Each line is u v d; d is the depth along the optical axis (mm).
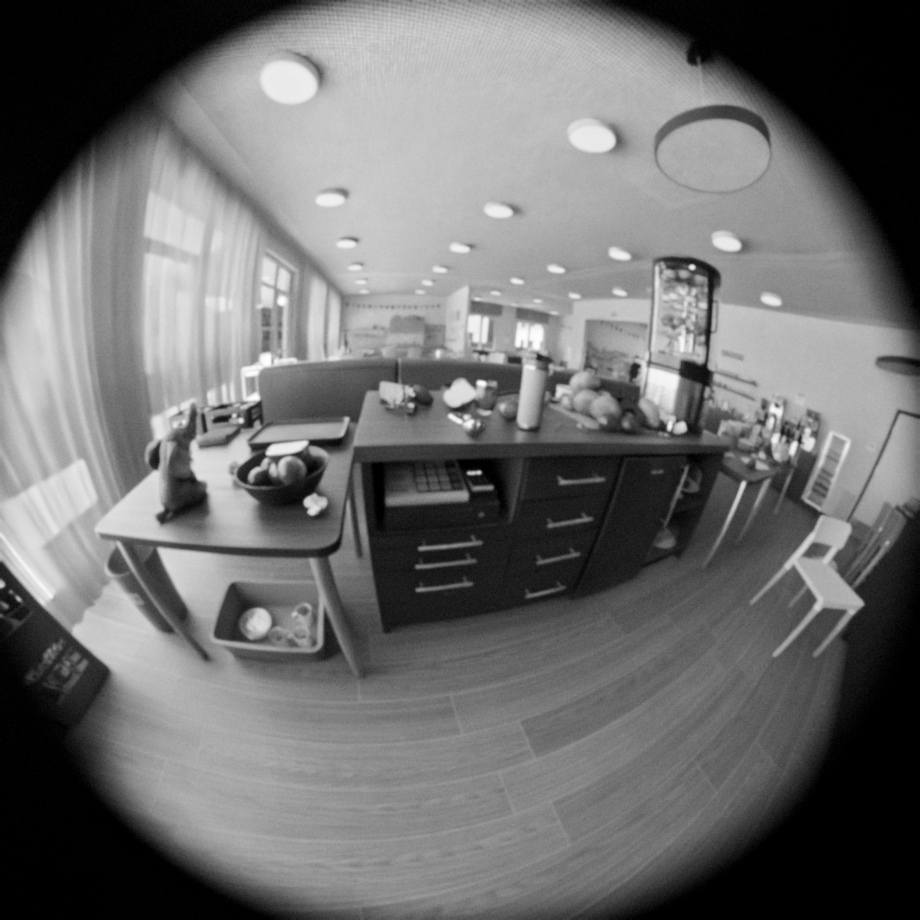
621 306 6856
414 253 5404
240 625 907
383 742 636
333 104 766
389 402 1037
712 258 2178
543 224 3220
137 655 517
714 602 1138
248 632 897
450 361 2097
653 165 1082
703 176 543
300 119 828
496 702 828
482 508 929
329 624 1096
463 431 867
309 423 1231
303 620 1026
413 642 1081
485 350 13301
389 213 3166
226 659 753
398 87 703
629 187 1582
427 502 892
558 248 4145
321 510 638
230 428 1110
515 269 6213
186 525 498
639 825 253
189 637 644
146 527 438
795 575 1091
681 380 1172
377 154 1578
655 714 645
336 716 696
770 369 2871
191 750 331
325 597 655
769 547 1505
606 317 7610
